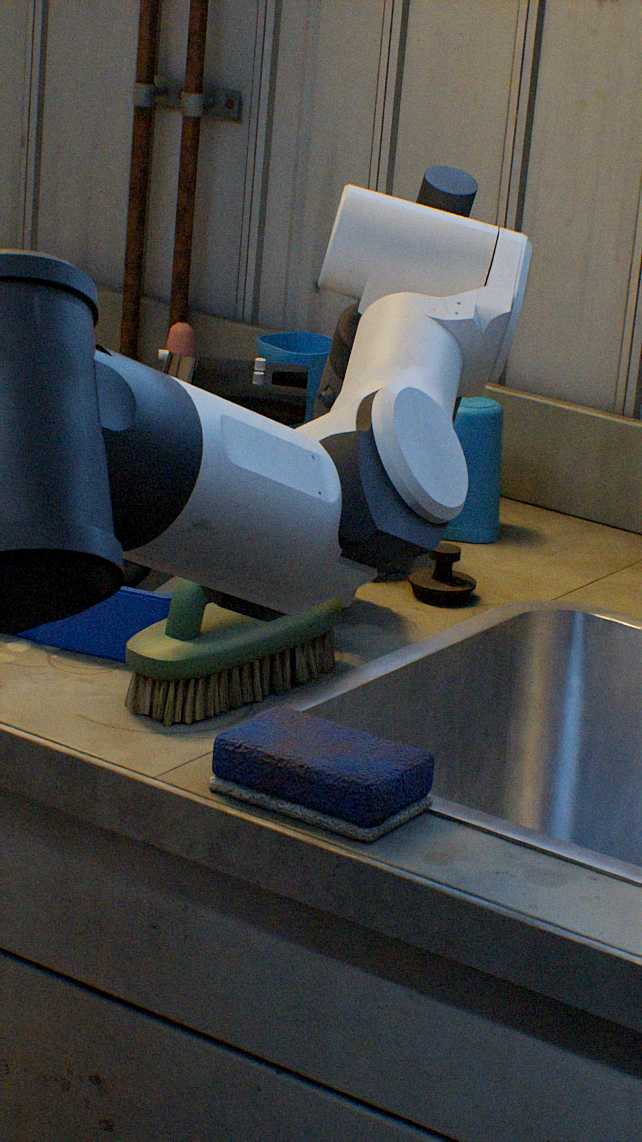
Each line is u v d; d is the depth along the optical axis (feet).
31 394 3.974
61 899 5.529
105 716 5.485
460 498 4.789
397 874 4.910
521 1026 4.938
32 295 4.033
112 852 5.421
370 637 6.044
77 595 4.025
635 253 6.813
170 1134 5.490
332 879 4.997
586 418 6.927
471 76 6.990
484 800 6.281
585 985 4.726
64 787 5.331
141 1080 5.504
